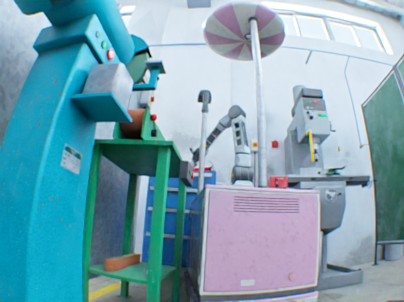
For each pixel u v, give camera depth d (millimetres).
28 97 425
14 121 404
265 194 950
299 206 951
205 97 1575
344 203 1585
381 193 2006
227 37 1538
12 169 360
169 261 1691
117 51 642
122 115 505
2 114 526
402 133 1687
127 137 1020
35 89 431
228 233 882
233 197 930
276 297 819
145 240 1758
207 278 814
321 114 1975
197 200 1154
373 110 2223
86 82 469
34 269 302
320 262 1602
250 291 815
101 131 1199
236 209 916
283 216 929
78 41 466
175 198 1857
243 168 1586
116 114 501
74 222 453
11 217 324
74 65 445
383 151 2025
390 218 1775
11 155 373
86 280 774
